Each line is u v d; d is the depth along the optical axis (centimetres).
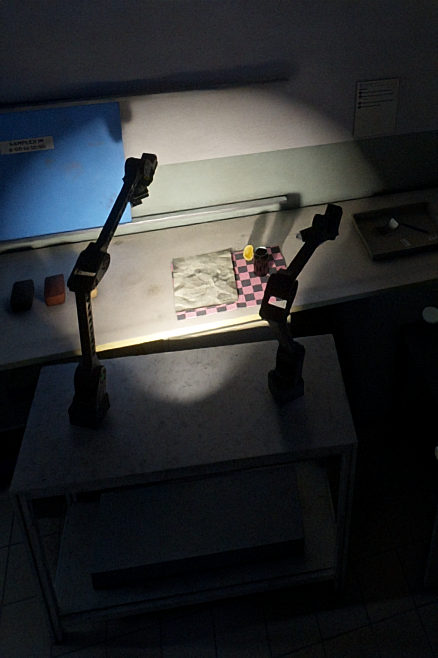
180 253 277.4
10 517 259.6
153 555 227.2
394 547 255.1
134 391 216.2
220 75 268.2
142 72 257.6
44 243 277.8
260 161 292.5
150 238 285.5
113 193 273.3
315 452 201.8
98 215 275.8
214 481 251.6
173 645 223.8
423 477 280.9
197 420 207.5
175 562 227.0
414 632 229.9
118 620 229.7
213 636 226.6
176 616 231.5
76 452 196.3
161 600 224.2
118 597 223.7
